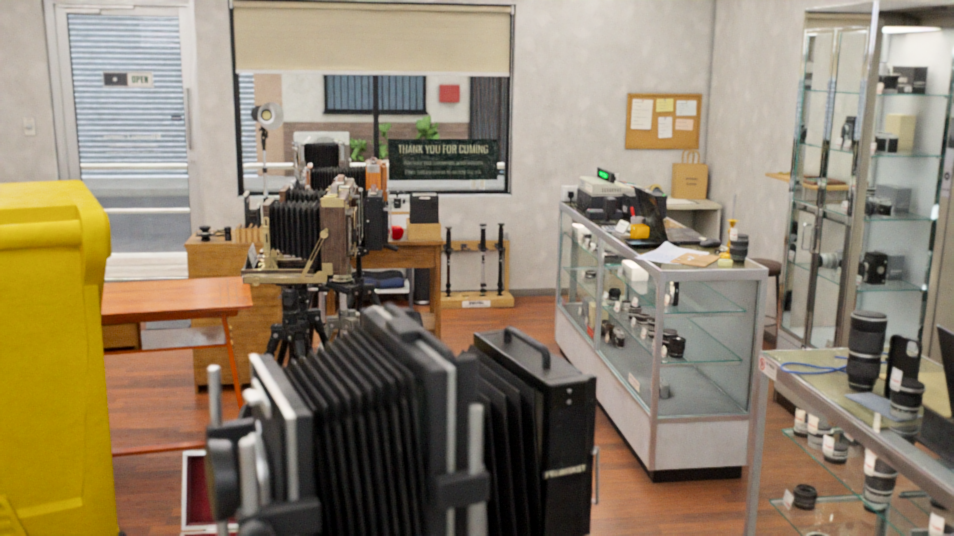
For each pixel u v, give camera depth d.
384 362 0.823
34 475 2.701
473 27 6.310
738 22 6.074
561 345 5.296
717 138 6.458
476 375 0.799
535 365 1.212
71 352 2.675
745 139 5.998
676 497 3.653
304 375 0.848
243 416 3.133
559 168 6.558
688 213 6.757
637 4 6.372
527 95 6.408
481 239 6.396
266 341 4.691
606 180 4.893
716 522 3.458
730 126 6.232
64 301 2.634
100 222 2.503
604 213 4.652
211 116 6.146
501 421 1.144
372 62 6.266
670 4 6.404
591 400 1.209
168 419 4.369
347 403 0.778
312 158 4.207
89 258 2.511
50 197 2.695
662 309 3.579
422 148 6.504
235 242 4.575
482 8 6.248
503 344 1.300
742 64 6.023
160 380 4.893
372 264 4.680
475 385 0.800
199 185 6.295
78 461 2.755
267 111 5.963
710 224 6.465
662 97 6.536
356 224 3.224
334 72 6.238
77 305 2.654
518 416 1.147
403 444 0.791
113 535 2.837
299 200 3.053
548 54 6.364
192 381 4.884
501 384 1.200
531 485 1.188
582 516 1.205
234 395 4.690
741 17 6.025
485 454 1.156
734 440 3.759
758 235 5.830
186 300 3.639
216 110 6.142
